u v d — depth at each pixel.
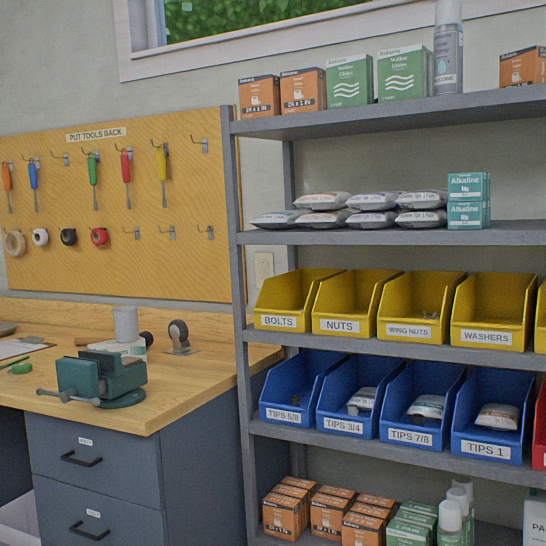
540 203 1.393
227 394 1.520
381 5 1.478
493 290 1.428
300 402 1.604
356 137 1.591
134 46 1.923
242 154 1.777
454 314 1.232
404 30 1.477
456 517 1.294
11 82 2.229
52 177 2.184
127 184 1.966
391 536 1.369
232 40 1.721
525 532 1.296
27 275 2.349
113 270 2.107
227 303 1.898
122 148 1.949
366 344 1.292
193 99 1.832
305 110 1.298
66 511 1.470
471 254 1.492
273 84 1.333
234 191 1.401
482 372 1.475
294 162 1.695
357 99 1.235
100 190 2.074
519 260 1.437
